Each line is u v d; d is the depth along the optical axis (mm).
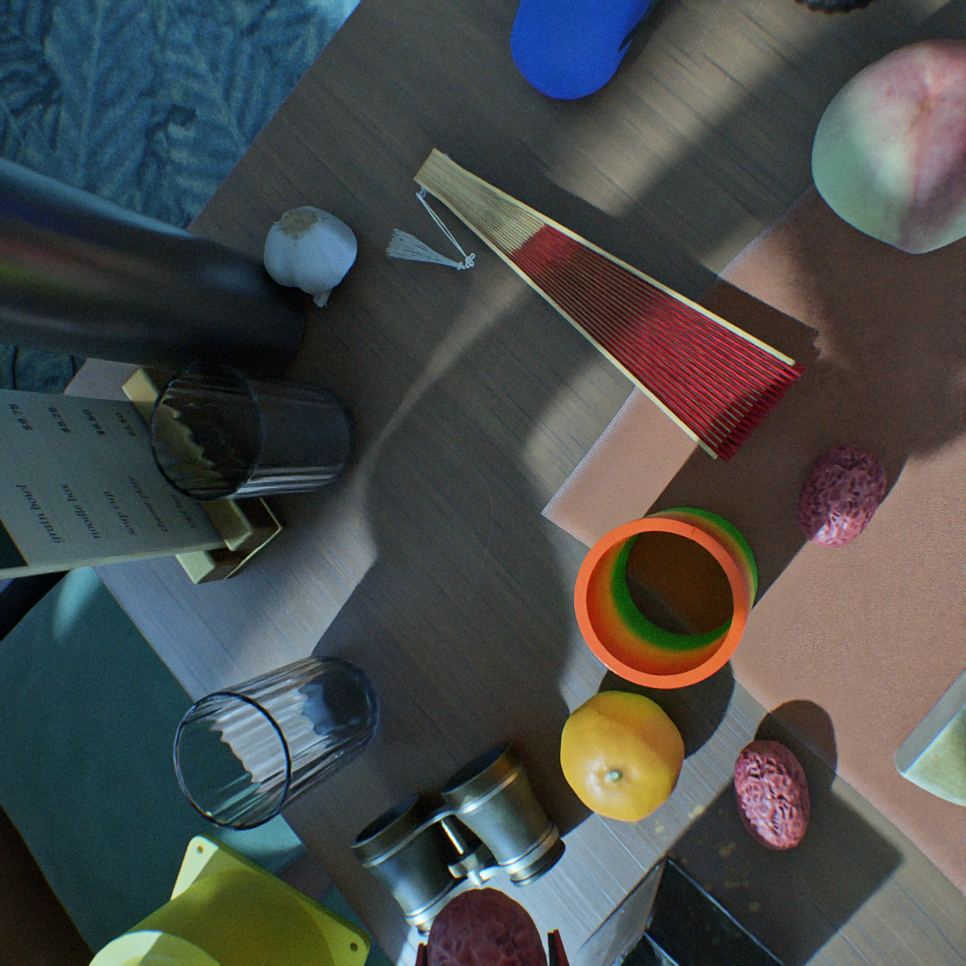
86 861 773
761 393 397
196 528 464
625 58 430
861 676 397
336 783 491
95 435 449
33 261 315
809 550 404
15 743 799
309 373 493
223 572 491
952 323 382
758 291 409
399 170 472
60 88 1495
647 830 432
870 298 393
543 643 449
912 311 388
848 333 397
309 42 1329
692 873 425
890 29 389
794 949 409
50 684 784
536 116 445
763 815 383
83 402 460
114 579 542
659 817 430
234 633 513
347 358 484
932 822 388
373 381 479
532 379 448
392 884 438
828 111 351
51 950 808
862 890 399
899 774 392
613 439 434
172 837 740
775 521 409
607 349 418
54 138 1501
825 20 398
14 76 1530
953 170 316
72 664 775
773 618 409
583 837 443
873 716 395
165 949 440
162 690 740
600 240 435
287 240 444
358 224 481
